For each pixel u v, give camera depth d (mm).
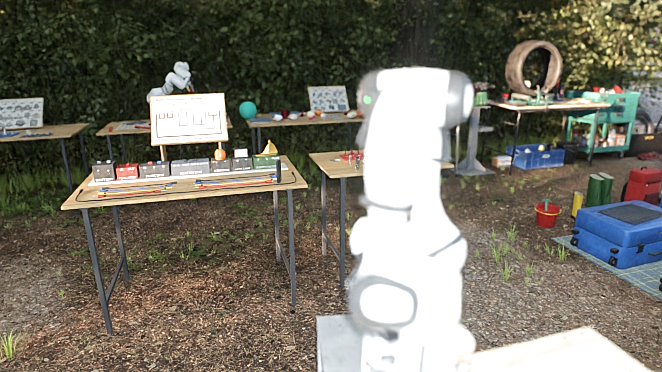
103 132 3785
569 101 5356
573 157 5491
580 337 957
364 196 759
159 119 2516
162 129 2504
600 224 2981
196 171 2422
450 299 655
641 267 2895
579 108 5048
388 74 814
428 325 649
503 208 4023
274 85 5533
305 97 5210
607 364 870
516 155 5434
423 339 645
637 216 2982
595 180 3708
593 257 3049
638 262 2900
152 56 4854
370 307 648
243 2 5020
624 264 2859
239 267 2960
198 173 2428
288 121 4255
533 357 898
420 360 636
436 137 879
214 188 2219
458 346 734
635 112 5582
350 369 1043
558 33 6835
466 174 5094
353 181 4874
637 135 5832
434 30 5599
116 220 2657
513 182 4802
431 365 635
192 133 2540
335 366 1053
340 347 1121
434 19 5386
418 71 798
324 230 3077
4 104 3989
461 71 5865
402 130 687
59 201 4215
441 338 644
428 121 709
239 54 5472
